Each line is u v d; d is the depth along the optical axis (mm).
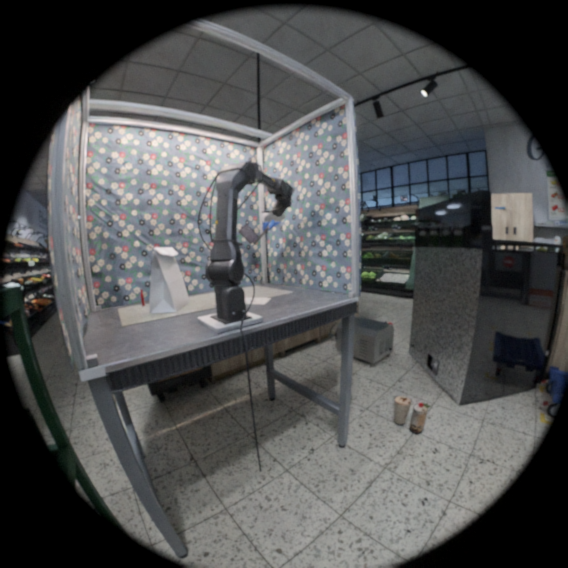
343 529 620
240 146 1115
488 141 3246
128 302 878
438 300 1441
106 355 406
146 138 821
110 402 384
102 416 373
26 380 1384
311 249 1031
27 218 4556
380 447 987
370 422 1168
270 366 1363
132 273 880
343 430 980
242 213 1181
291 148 1029
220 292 576
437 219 1387
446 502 643
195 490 779
